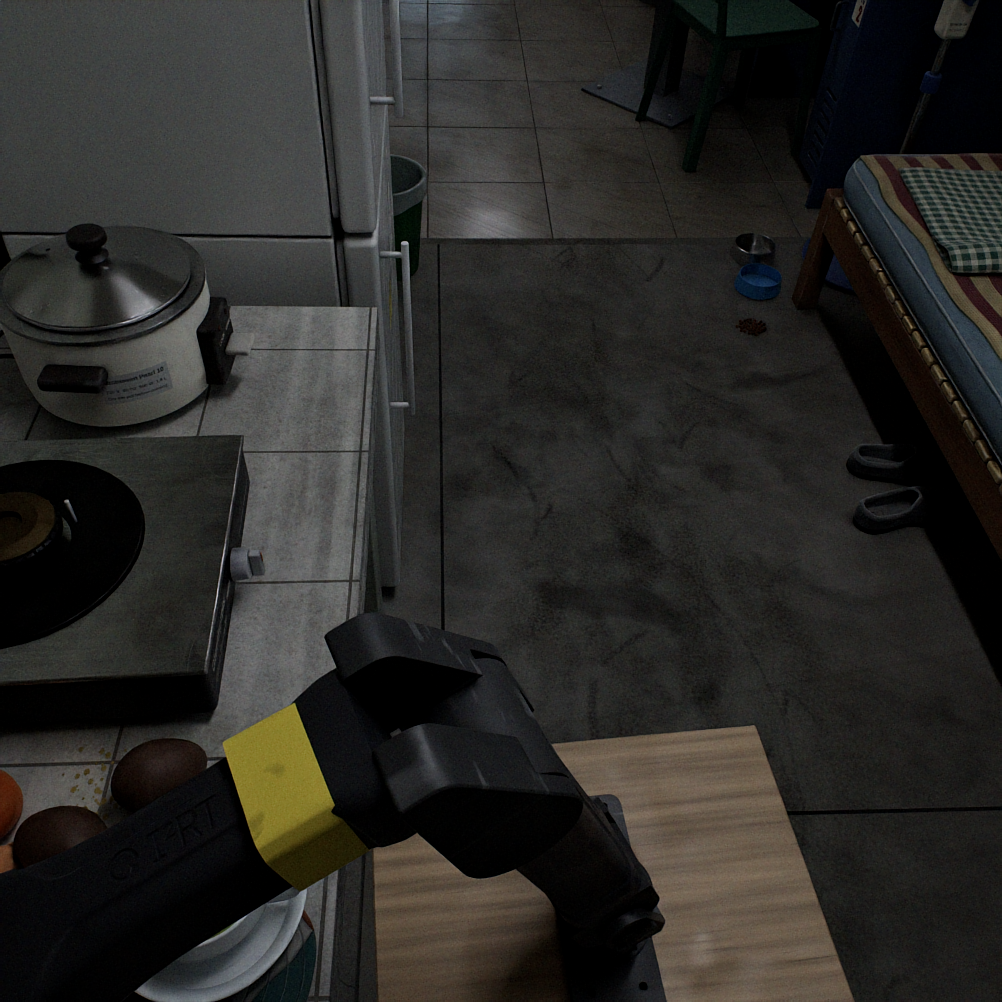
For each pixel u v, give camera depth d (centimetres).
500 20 422.1
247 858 37.0
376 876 77.0
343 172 128.7
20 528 87.8
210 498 95.8
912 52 280.7
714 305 276.0
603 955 71.1
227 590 92.3
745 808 82.1
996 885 160.5
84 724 87.6
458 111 358.9
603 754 85.1
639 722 179.5
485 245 295.1
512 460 228.3
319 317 132.5
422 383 247.6
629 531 213.3
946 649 193.6
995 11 273.6
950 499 215.5
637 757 85.0
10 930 37.3
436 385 247.2
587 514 216.5
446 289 277.9
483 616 195.4
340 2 113.4
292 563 101.4
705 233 303.5
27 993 35.8
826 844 164.4
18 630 83.7
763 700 183.8
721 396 247.4
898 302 216.4
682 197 319.0
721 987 72.1
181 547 91.2
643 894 62.3
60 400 109.6
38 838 74.4
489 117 356.2
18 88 119.1
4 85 118.8
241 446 101.3
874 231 227.8
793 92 373.6
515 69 386.6
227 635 91.9
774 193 322.3
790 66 366.3
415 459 227.5
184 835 37.6
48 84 118.9
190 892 36.8
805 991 72.1
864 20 273.5
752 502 220.8
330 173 130.0
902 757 176.4
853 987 148.6
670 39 355.0
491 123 352.8
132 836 38.2
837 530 215.5
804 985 72.4
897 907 157.4
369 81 125.9
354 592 98.9
